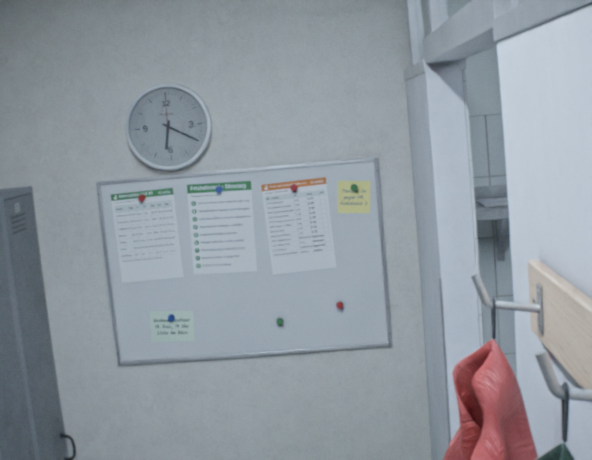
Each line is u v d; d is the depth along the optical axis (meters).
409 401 3.020
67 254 2.996
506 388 1.030
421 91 2.396
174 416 3.052
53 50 2.915
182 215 2.958
